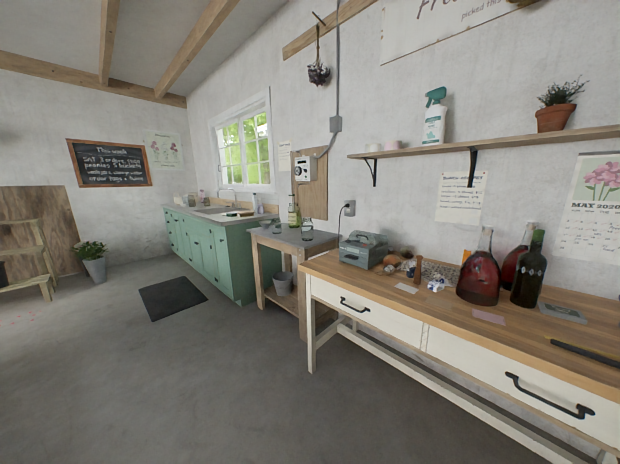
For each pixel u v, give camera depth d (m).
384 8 1.184
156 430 1.060
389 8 1.167
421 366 1.410
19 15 1.788
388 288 0.921
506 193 0.981
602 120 0.767
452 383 1.290
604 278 0.828
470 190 1.069
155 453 0.970
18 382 1.324
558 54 0.808
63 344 1.634
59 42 2.134
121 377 1.351
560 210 0.876
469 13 0.949
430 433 1.036
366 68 1.330
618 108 0.740
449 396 1.030
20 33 2.001
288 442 1.006
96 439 1.025
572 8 0.768
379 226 1.465
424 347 0.803
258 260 1.931
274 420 1.099
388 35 1.195
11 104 2.358
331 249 1.763
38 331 1.781
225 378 1.338
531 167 0.911
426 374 1.114
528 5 0.836
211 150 3.150
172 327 1.814
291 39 1.710
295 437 1.025
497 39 0.913
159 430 1.060
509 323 0.689
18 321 1.914
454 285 0.939
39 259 2.285
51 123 2.576
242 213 2.056
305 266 1.169
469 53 0.983
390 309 0.875
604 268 0.824
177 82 3.008
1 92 2.303
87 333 1.752
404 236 1.355
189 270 2.990
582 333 0.642
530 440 0.837
